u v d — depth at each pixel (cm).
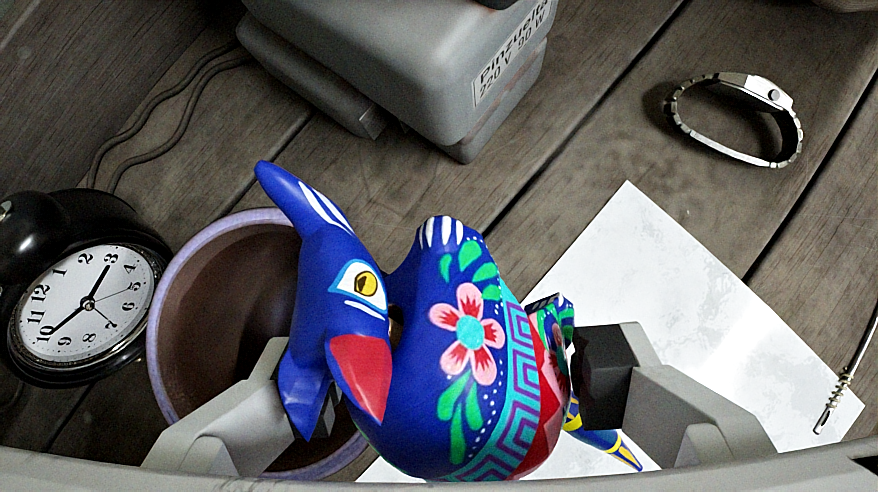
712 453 6.6
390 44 16.6
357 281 8.2
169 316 20.6
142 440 30.1
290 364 8.3
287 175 8.9
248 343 26.6
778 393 24.9
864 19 26.6
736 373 25.5
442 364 8.2
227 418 8.6
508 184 28.8
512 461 8.8
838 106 26.3
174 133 31.9
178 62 33.2
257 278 25.7
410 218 29.4
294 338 8.3
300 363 8.2
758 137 27.0
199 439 7.9
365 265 8.5
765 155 26.8
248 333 26.7
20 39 22.2
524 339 9.6
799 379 24.8
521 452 8.8
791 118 24.1
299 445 21.2
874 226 25.2
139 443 30.1
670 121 27.0
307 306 8.3
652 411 8.5
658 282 26.8
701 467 5.7
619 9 29.1
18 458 6.6
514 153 29.0
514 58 21.3
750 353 25.5
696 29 28.3
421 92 17.6
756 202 26.6
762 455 6.3
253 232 20.9
